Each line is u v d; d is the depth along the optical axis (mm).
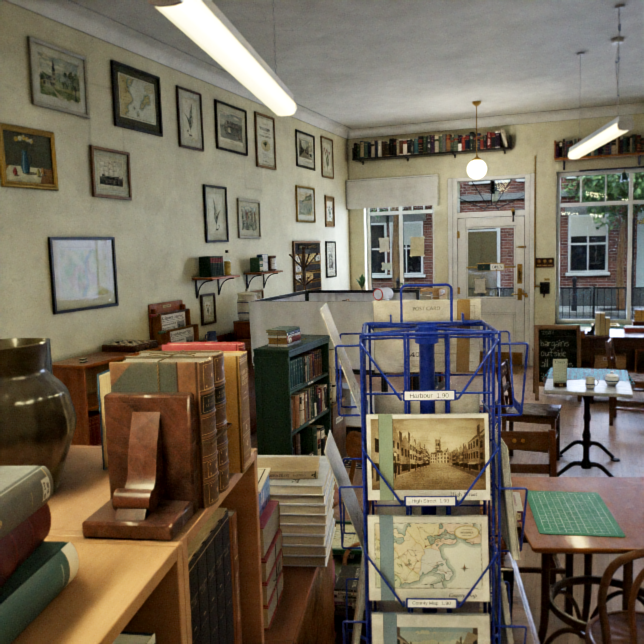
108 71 5355
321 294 7571
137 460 824
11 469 644
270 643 1173
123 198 5515
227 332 7168
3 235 4422
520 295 9901
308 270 9155
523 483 3065
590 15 5412
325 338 5465
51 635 589
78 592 662
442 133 10034
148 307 5873
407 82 7487
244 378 1000
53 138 4794
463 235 10099
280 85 3309
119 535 778
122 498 791
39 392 889
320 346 5572
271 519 1274
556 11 5294
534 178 9637
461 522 1056
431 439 1040
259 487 1213
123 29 5377
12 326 4501
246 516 1124
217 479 888
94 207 5226
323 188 9666
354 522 1112
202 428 855
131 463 824
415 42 6005
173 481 842
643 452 5842
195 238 6564
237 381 981
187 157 6415
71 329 5013
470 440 1036
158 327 5885
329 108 8783
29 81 4607
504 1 5040
